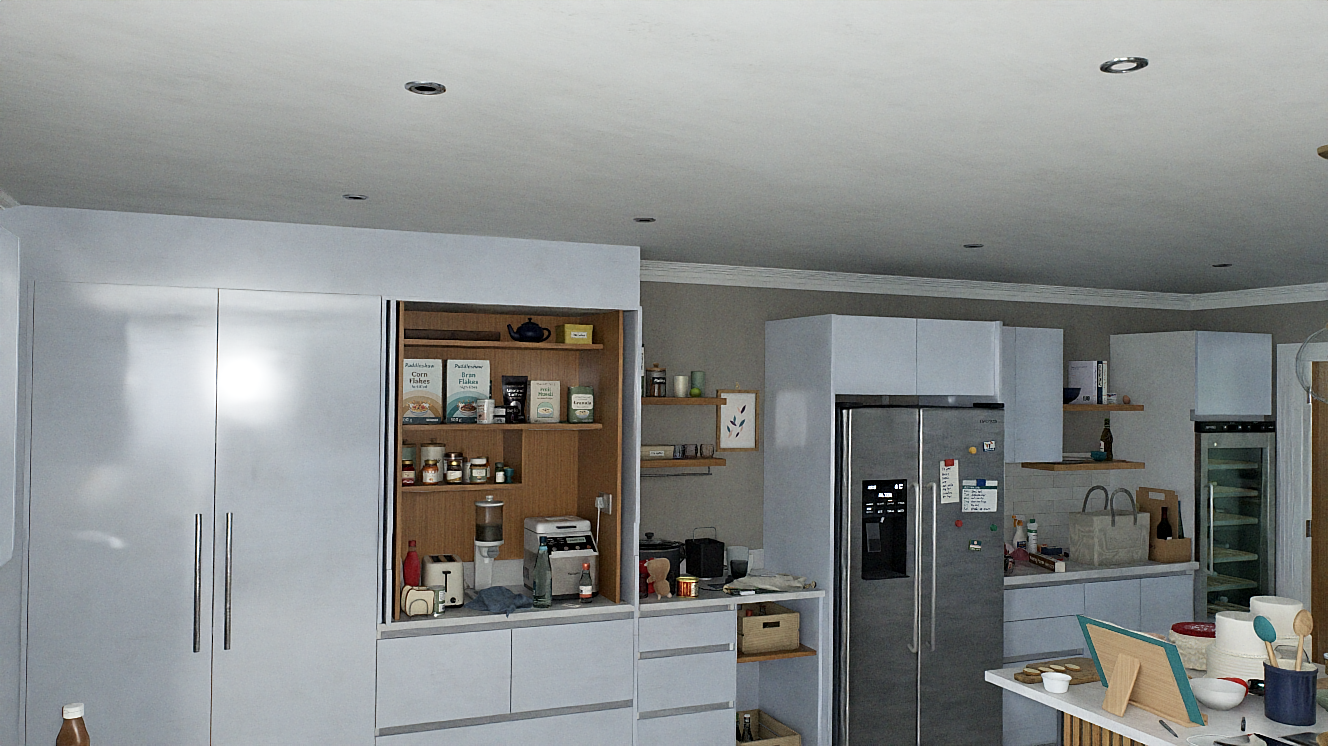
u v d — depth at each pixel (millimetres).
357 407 3965
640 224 3850
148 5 1656
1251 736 2744
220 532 3773
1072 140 2480
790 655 4718
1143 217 3567
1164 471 5876
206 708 3750
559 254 4315
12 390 2361
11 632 3535
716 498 5220
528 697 4218
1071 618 5341
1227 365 5773
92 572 3612
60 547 3575
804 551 4930
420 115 2318
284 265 3894
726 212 3563
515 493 4806
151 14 1697
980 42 1787
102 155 2770
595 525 4671
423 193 3271
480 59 1913
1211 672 3255
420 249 4092
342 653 3936
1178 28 1707
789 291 5394
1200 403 5689
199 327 3751
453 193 3265
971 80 2008
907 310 5683
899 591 4768
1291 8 1613
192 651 3734
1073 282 5738
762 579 4804
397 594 4050
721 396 5223
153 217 3723
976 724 4933
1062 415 5665
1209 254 4506
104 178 3087
